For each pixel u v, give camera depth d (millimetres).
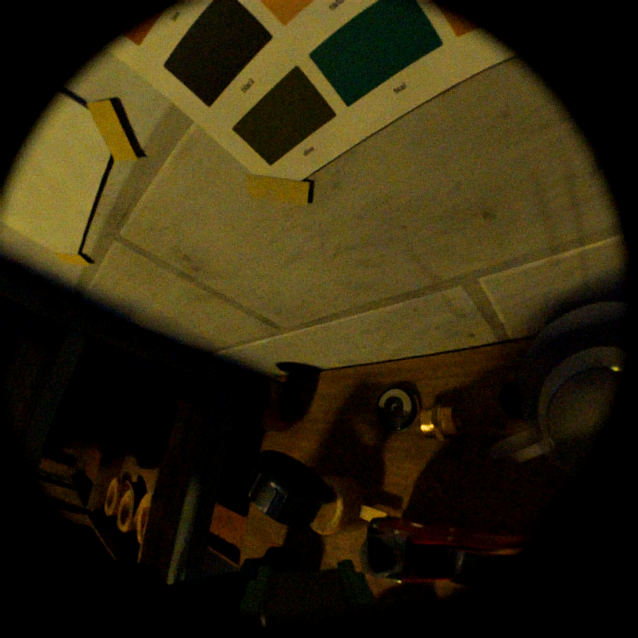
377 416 364
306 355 442
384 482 328
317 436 429
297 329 367
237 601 271
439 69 108
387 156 151
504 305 252
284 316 336
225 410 519
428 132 135
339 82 120
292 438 461
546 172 139
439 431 285
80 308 387
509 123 122
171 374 716
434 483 290
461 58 102
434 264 220
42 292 353
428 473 300
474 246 197
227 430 511
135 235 242
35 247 282
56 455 1020
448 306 270
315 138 145
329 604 82
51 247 271
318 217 197
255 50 112
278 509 263
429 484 293
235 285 291
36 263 314
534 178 144
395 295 265
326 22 99
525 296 235
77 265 304
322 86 122
